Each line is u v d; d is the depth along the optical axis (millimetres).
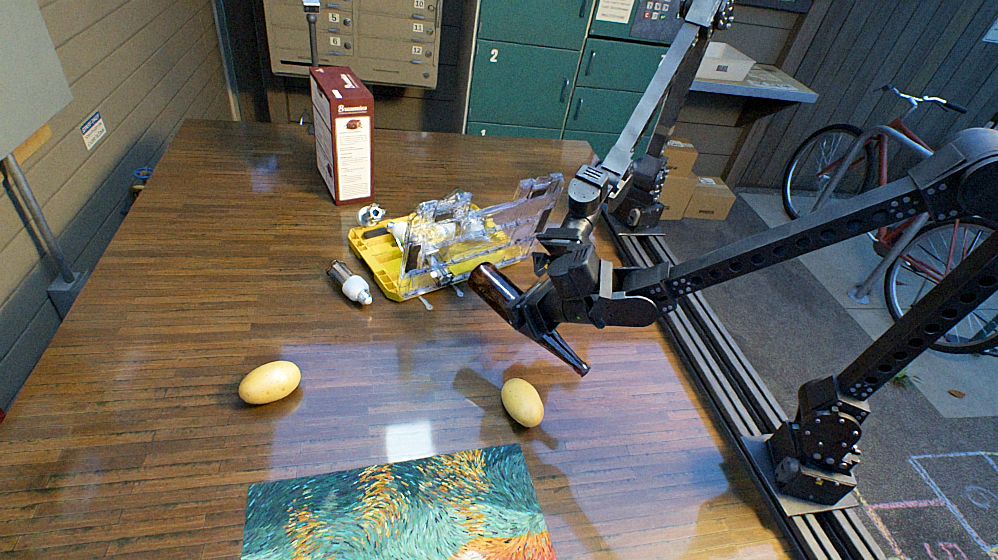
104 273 1024
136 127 1773
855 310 2833
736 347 1081
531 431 896
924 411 2326
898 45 3241
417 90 2870
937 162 540
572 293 765
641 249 1307
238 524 710
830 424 734
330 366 936
